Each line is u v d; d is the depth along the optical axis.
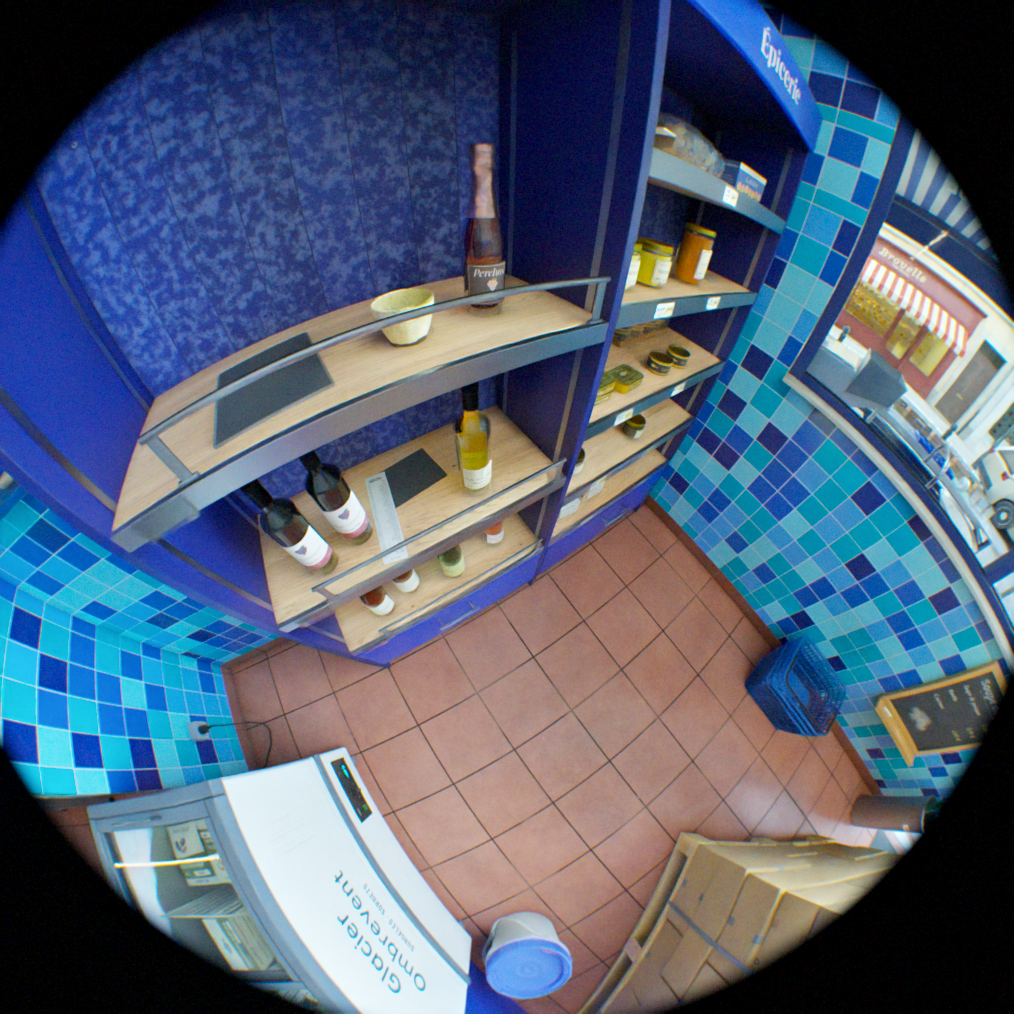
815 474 0.795
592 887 0.606
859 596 0.692
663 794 0.843
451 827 0.812
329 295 0.467
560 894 0.599
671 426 1.089
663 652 1.248
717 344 0.892
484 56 0.235
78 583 0.399
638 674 1.197
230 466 0.268
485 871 0.685
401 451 0.827
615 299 0.411
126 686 0.499
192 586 0.332
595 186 0.316
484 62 0.245
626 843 0.724
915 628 0.450
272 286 0.395
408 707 1.130
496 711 1.130
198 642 0.875
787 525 0.966
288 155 0.256
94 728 0.295
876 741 0.532
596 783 0.915
